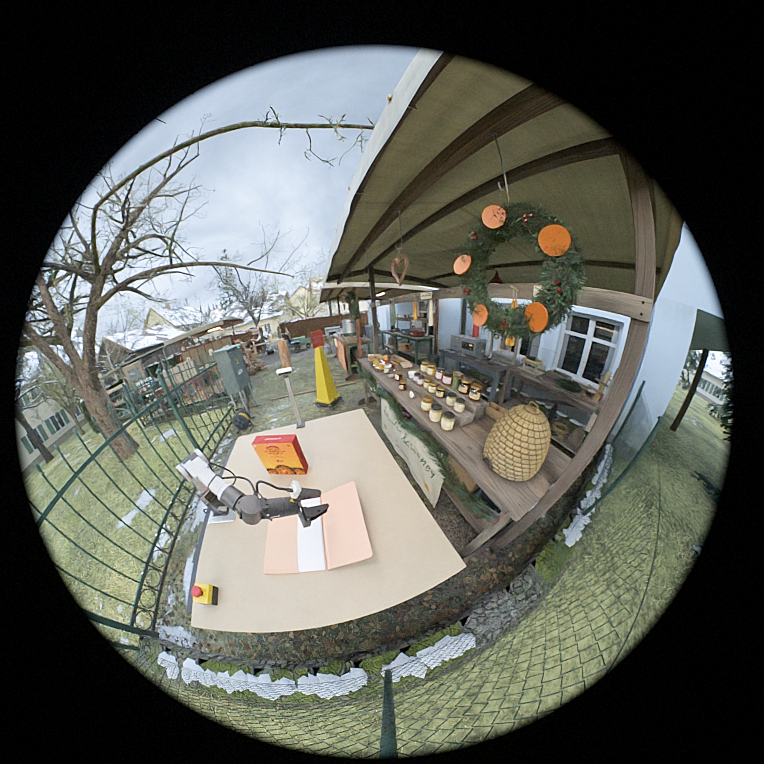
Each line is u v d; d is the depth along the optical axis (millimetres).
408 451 1375
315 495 495
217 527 473
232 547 417
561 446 1586
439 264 1731
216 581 284
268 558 405
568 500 975
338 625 550
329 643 438
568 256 132
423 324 5175
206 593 213
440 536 487
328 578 380
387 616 605
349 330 3714
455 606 598
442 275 2203
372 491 689
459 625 419
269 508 358
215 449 1949
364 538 453
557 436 1519
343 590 348
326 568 409
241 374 2615
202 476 325
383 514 591
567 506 931
